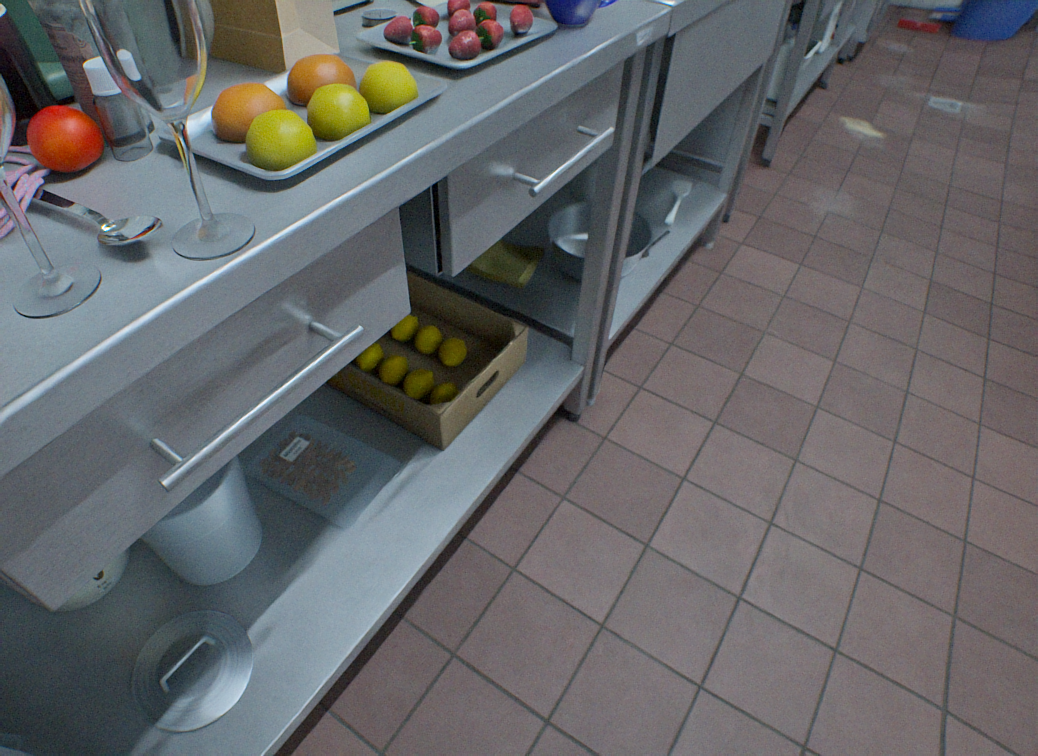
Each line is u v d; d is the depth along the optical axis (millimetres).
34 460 373
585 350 1321
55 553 412
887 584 1209
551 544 1269
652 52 947
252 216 459
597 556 1252
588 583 1211
